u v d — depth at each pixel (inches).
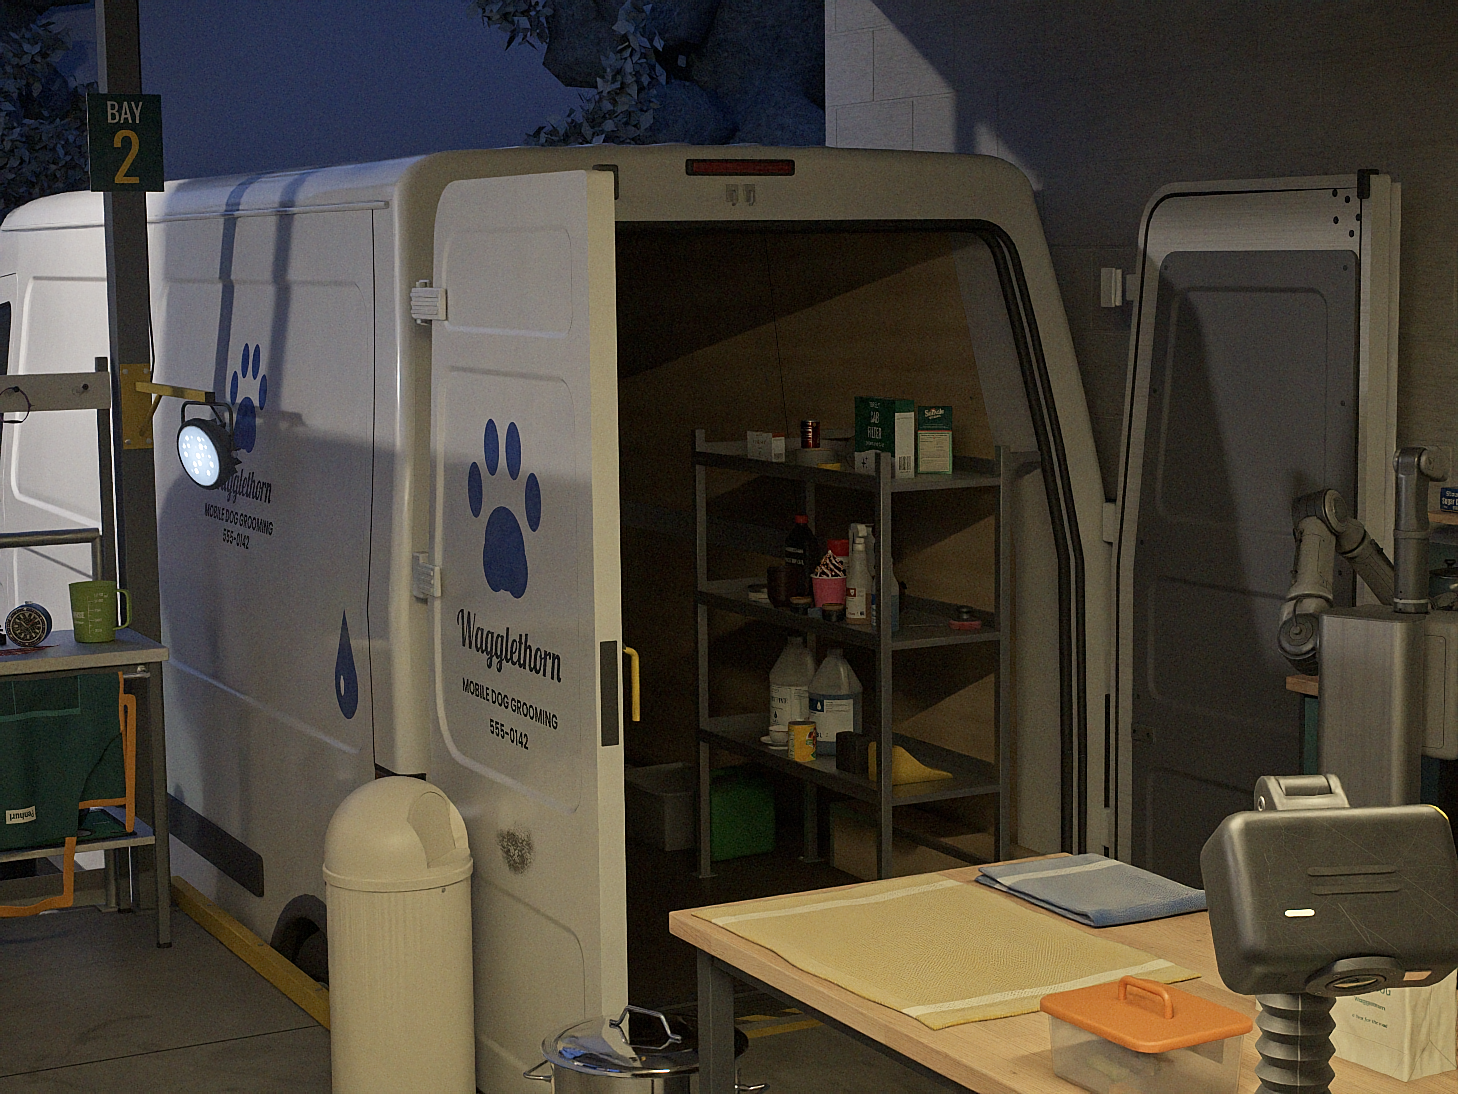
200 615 272.53
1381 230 214.38
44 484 336.10
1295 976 39.91
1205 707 237.28
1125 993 111.48
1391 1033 111.47
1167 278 237.31
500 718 202.04
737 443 281.08
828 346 289.43
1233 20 241.76
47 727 246.22
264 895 256.68
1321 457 220.99
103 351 312.29
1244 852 40.17
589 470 181.77
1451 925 39.87
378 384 223.70
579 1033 175.48
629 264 331.94
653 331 329.35
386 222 224.20
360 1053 199.99
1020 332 251.88
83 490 317.29
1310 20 232.15
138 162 262.06
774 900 142.13
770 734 273.44
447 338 206.02
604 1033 174.95
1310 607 181.72
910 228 248.15
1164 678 242.43
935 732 279.10
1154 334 239.58
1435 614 175.28
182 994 240.85
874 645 246.54
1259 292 226.63
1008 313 252.47
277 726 248.92
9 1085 214.94
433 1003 199.78
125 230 262.25
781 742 273.06
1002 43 276.40
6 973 248.65
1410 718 169.26
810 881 280.97
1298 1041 42.40
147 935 261.96
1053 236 270.29
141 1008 236.52
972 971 127.90
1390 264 215.26
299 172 253.30
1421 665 169.98
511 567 197.74
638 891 277.50
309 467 240.51
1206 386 234.00
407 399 219.19
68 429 326.02
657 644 340.44
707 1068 140.36
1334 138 230.32
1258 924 39.62
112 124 260.39
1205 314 233.42
